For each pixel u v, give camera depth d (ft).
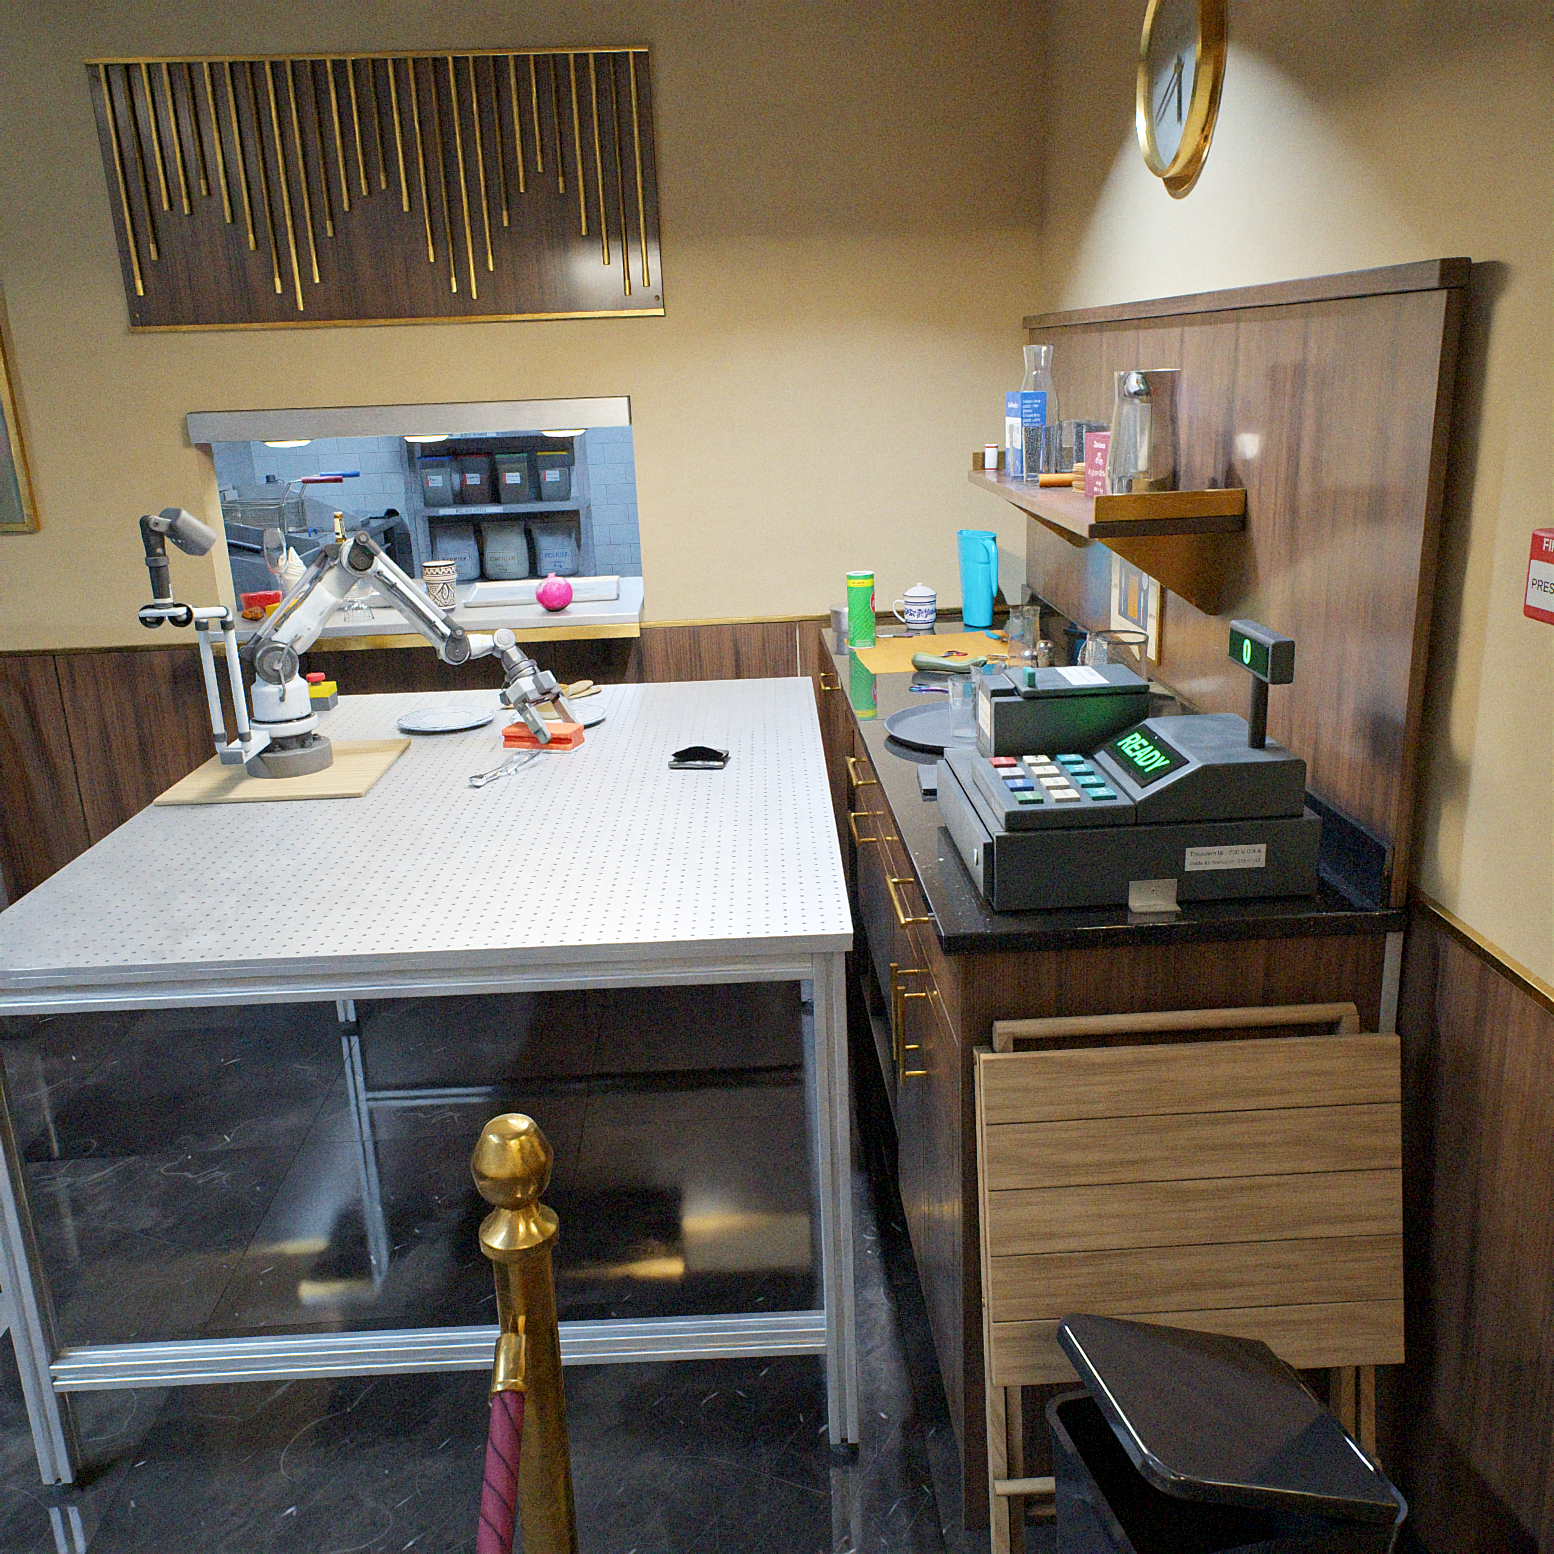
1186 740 6.043
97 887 7.080
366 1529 6.653
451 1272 8.486
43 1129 10.328
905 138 11.341
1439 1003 5.531
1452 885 5.473
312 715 8.856
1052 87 11.036
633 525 23.433
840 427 11.948
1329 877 6.061
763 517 12.129
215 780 8.729
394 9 10.919
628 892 6.715
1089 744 6.515
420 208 11.264
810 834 7.423
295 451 22.853
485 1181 3.828
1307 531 6.328
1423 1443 5.887
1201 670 7.823
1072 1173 5.542
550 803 8.131
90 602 12.068
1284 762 5.712
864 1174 9.308
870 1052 10.921
